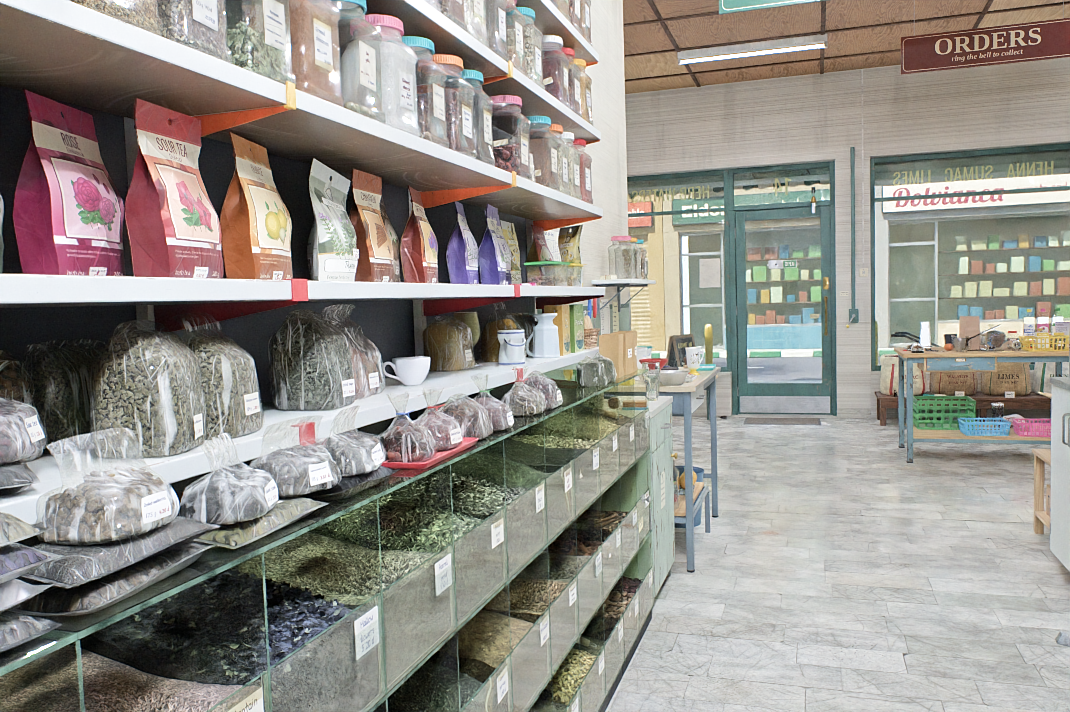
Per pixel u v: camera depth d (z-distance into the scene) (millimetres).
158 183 1176
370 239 1838
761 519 4905
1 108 1195
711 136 8910
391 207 2292
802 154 8652
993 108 8103
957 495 5320
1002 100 8075
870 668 2927
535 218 3272
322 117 1419
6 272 1200
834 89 8515
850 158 8500
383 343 2243
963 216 18377
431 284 1811
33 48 1004
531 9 2541
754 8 4899
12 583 736
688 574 3978
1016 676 2831
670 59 7879
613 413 3226
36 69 1090
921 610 3440
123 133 1405
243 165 1417
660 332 20465
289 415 1488
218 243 1310
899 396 6946
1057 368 6587
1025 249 18521
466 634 1949
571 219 3313
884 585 3744
